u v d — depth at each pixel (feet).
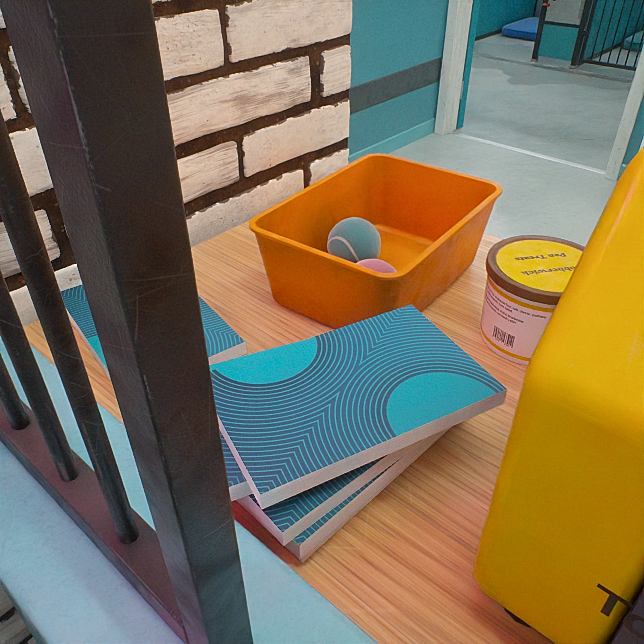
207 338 1.947
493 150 10.737
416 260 1.804
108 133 0.448
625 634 0.957
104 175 0.460
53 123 0.455
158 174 0.497
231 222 2.733
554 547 0.974
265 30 2.441
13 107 1.830
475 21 10.526
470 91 13.738
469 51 10.809
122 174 0.471
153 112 0.470
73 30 0.399
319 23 2.652
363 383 1.478
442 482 1.540
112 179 0.466
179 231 0.539
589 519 0.893
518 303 1.784
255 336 2.036
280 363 1.540
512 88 13.921
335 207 2.389
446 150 10.747
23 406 1.354
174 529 0.750
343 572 1.340
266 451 1.304
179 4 2.124
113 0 0.411
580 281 0.830
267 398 1.437
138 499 1.306
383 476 1.448
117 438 1.449
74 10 0.395
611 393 0.784
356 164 2.429
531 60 15.982
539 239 1.985
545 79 14.536
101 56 0.421
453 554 1.375
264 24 2.425
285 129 2.762
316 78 2.801
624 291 0.792
